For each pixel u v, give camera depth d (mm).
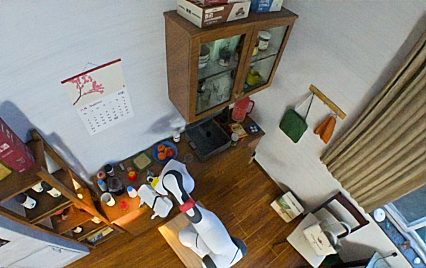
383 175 1152
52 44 703
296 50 1493
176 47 991
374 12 904
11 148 675
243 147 1853
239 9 920
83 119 1087
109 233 1880
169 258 1917
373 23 940
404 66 832
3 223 781
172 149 1661
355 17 1012
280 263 1996
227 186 2494
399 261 1298
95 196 1633
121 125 1339
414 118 875
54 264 1462
